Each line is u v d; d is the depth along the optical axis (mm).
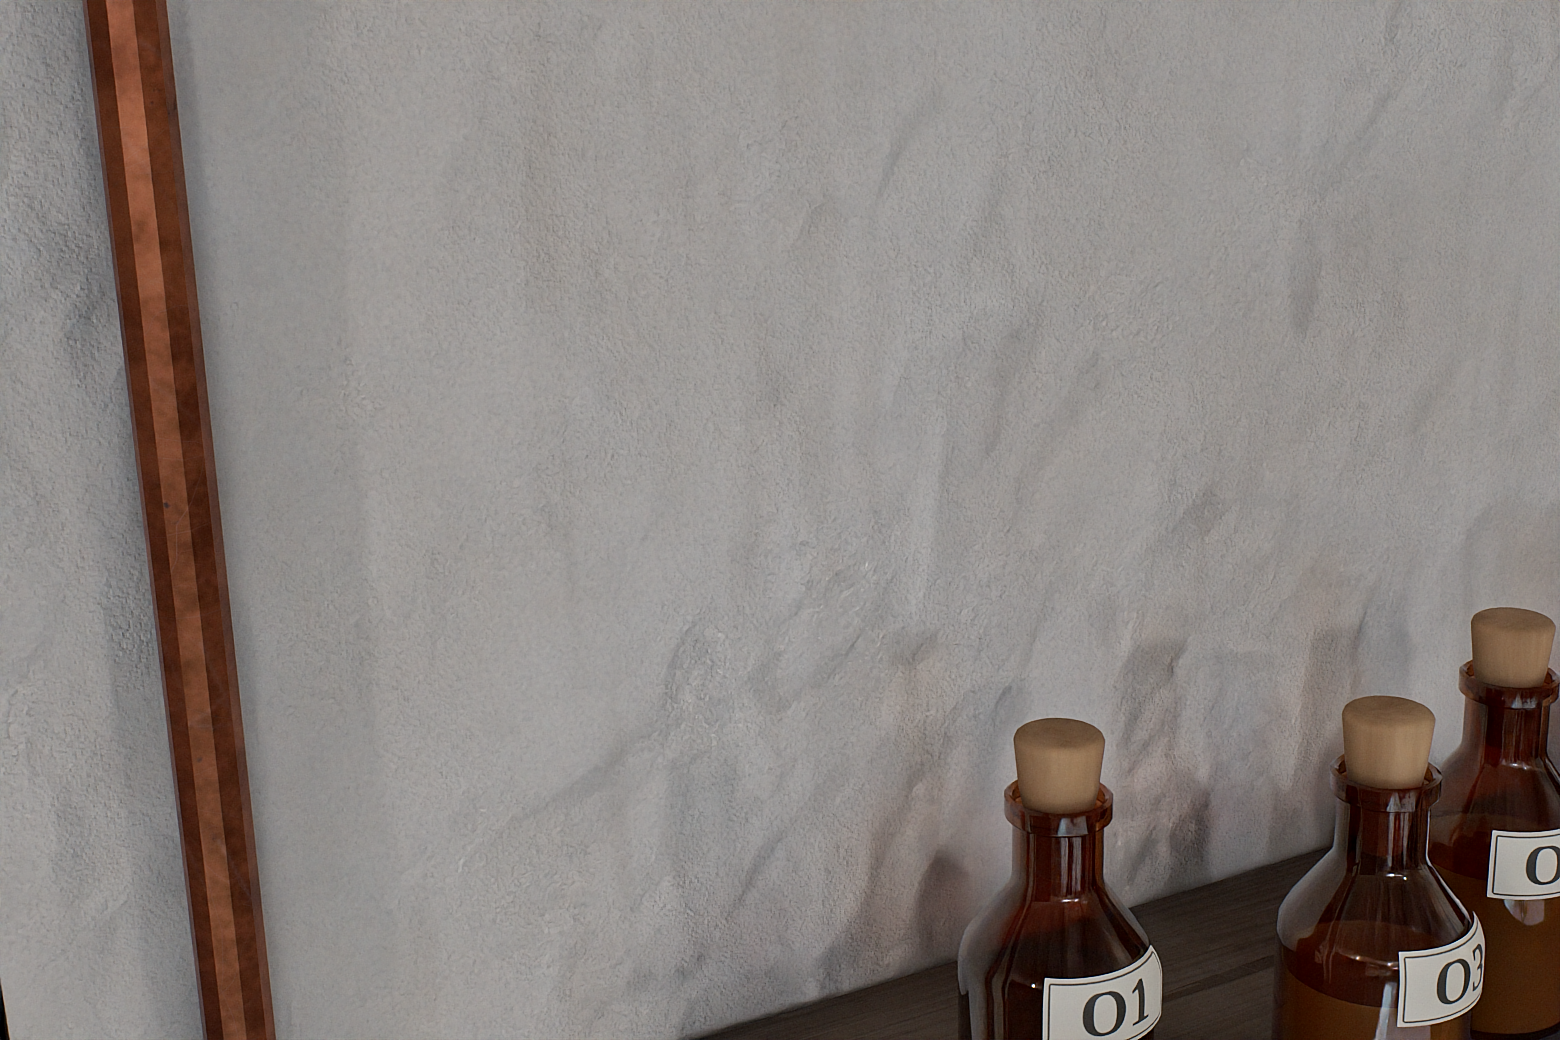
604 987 551
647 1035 561
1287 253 608
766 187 519
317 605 486
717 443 529
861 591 562
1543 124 646
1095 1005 464
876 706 573
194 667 450
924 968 603
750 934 570
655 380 516
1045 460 582
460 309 487
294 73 455
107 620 463
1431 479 659
